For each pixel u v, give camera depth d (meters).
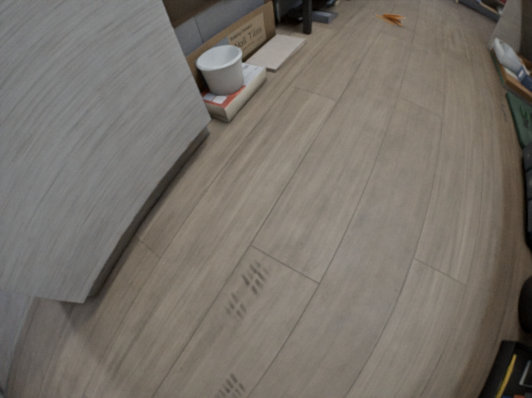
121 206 0.474
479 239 0.474
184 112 0.528
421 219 0.527
